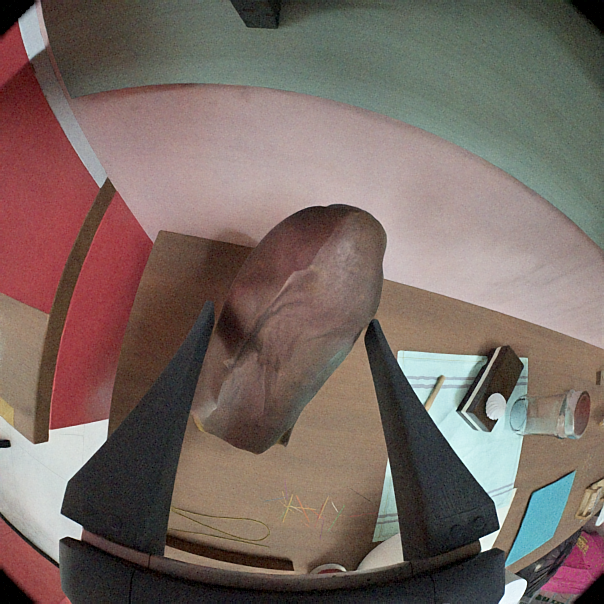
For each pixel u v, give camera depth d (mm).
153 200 283
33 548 470
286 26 82
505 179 158
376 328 132
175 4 63
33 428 160
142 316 322
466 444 332
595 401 394
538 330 404
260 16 71
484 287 333
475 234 234
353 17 73
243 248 363
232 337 122
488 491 315
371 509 296
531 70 61
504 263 264
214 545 256
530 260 240
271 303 109
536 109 81
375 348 127
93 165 205
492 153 125
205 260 352
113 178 242
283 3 69
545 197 136
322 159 195
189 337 108
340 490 300
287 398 124
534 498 310
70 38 57
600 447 365
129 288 359
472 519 57
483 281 318
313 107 149
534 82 67
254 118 164
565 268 225
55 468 786
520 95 79
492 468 327
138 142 190
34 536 550
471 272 305
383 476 311
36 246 158
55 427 198
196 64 105
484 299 369
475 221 216
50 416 192
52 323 198
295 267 105
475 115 106
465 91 94
